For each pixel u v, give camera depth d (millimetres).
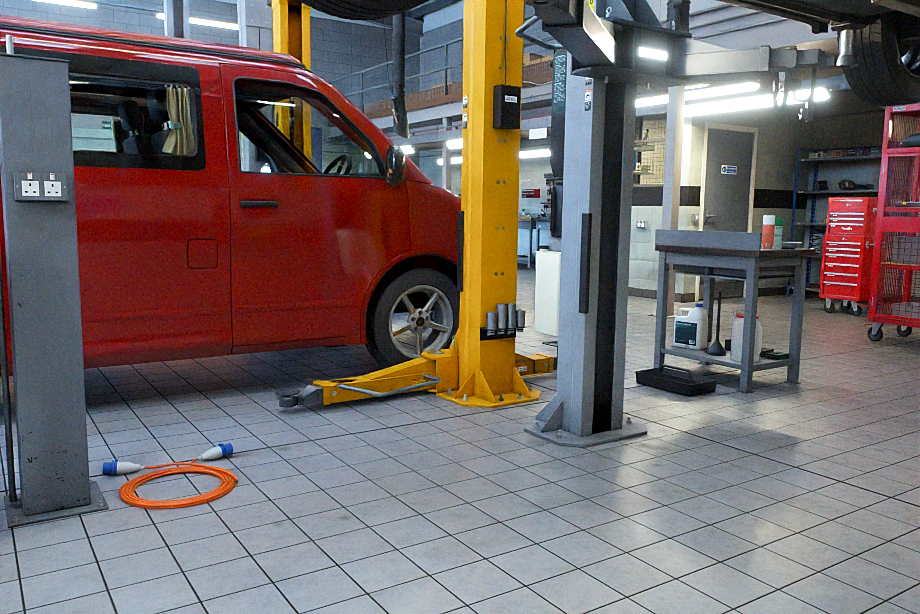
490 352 4169
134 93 5116
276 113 6516
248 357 5251
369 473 2987
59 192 2405
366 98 17333
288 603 1998
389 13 1963
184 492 2761
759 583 2143
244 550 2302
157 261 3760
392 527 2484
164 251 3769
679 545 2381
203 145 3840
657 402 4171
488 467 3077
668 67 3290
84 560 2222
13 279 2403
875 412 4033
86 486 2593
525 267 13978
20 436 2466
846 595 2083
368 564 2223
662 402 4173
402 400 4133
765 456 3268
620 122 3481
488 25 3918
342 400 3952
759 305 8679
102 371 4743
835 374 4975
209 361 5097
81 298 3594
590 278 3379
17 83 2349
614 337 3548
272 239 4069
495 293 4142
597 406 3719
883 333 6745
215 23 14218
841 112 9499
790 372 4690
